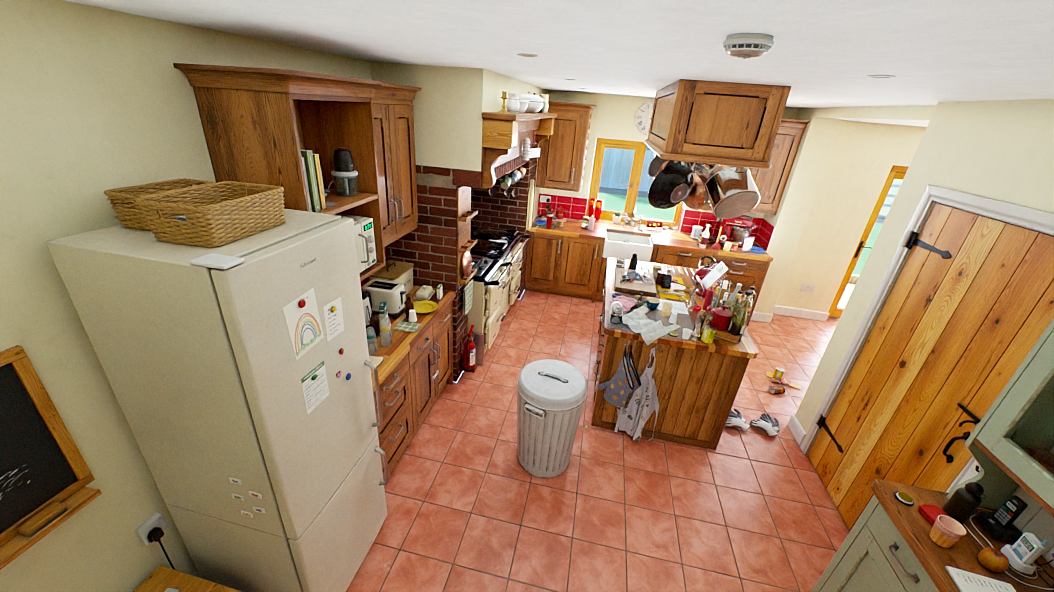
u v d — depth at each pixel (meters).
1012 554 1.433
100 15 1.237
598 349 3.866
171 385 1.294
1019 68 1.097
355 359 1.732
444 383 3.332
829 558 2.341
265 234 1.326
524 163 4.409
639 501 2.612
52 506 1.265
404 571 2.126
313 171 1.714
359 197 2.082
